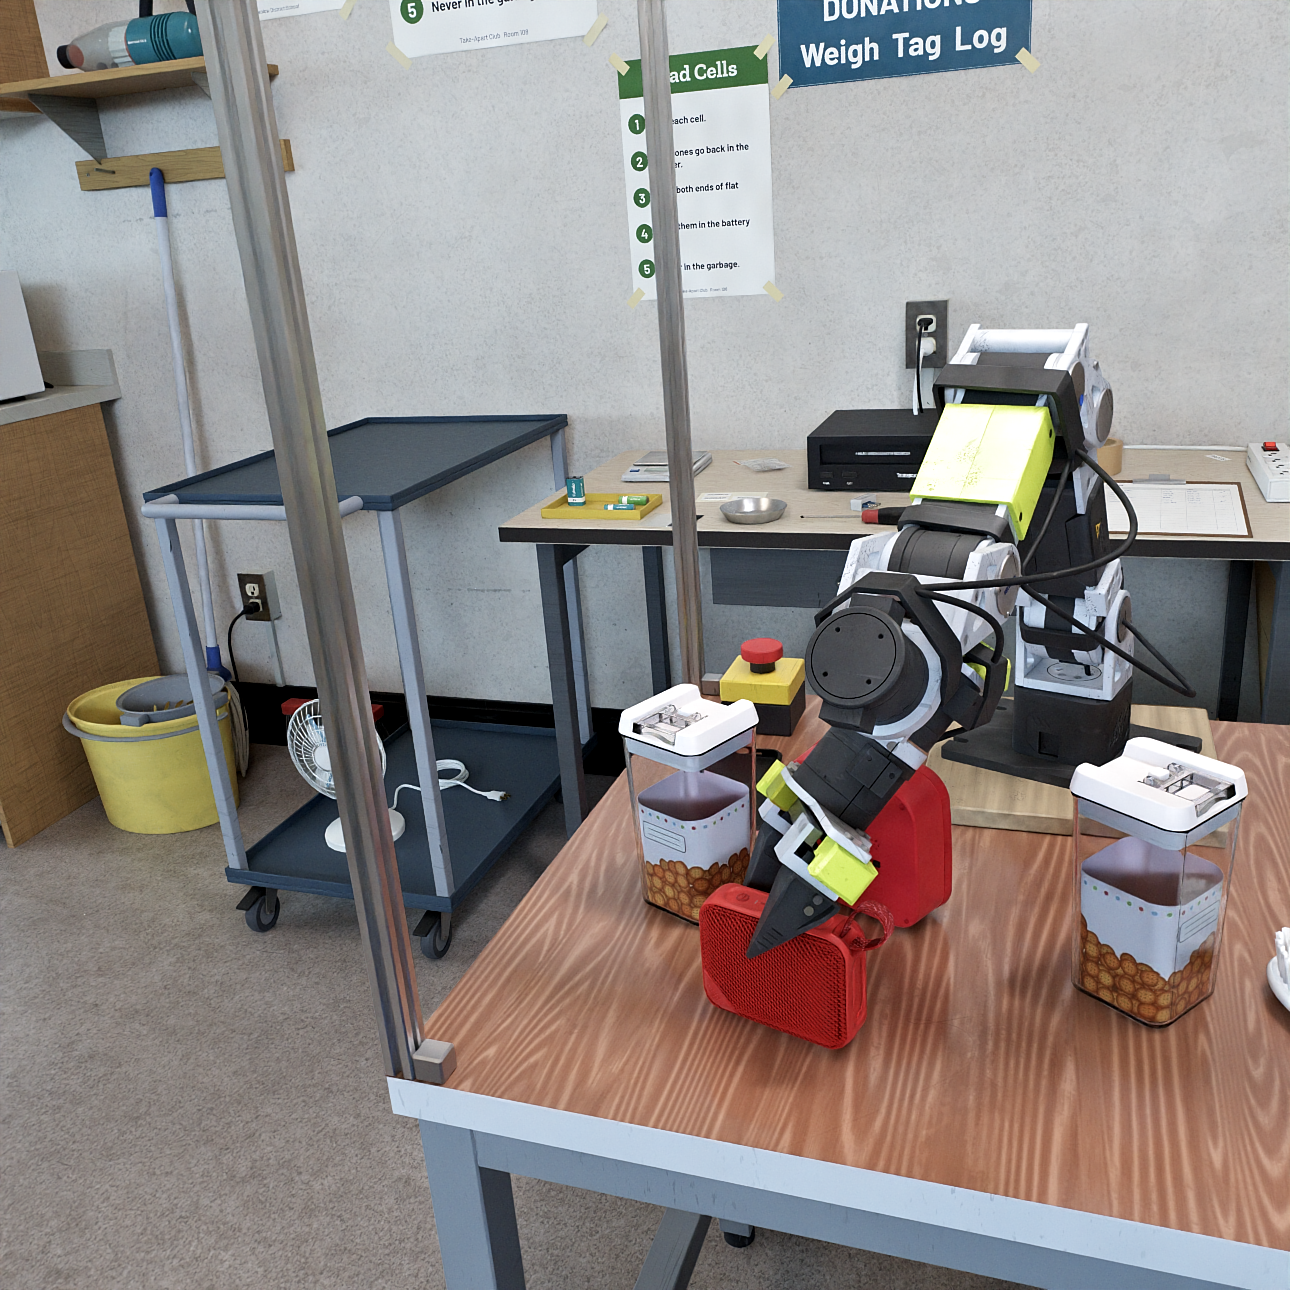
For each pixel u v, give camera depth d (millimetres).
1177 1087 665
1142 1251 587
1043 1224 601
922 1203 621
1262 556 1542
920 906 803
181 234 2595
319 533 602
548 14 2183
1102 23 1909
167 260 2564
